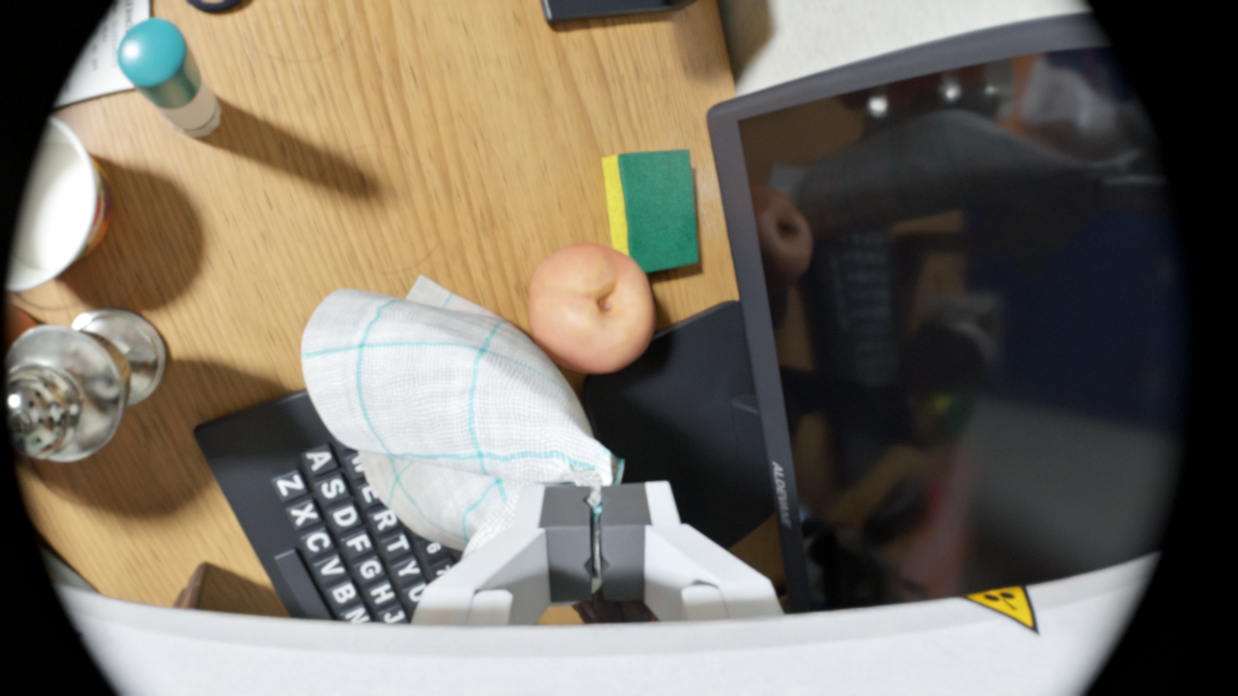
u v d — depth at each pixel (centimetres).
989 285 18.1
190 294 24.0
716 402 41.3
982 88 15.6
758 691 5.1
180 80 15.8
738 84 40.1
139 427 23.5
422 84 27.9
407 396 13.5
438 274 30.2
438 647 5.7
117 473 23.2
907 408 23.2
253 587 27.4
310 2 24.3
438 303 29.3
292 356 26.9
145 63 14.5
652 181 33.8
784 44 35.2
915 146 18.4
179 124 20.2
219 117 23.2
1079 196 14.4
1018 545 20.5
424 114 28.3
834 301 24.5
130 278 22.5
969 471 21.5
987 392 19.6
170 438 24.4
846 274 23.4
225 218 24.2
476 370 13.4
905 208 19.8
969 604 6.0
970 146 16.8
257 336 25.9
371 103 26.8
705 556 8.4
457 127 29.3
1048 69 13.6
